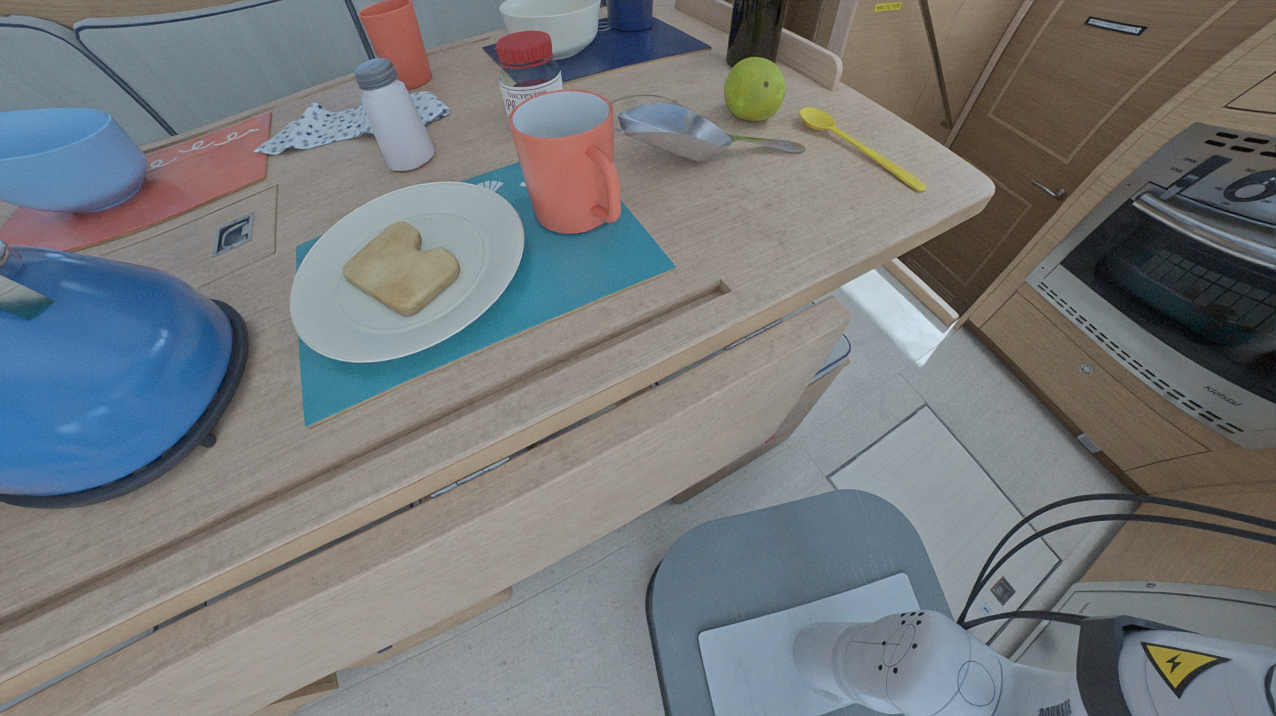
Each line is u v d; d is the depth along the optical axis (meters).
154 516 0.235
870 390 1.128
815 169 0.424
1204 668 0.153
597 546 0.927
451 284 0.327
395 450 0.264
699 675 0.552
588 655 0.806
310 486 0.264
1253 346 0.759
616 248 0.353
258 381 0.293
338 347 0.284
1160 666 0.162
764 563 0.635
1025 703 0.254
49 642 0.200
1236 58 0.576
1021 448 1.017
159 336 0.229
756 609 0.599
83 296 0.205
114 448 0.216
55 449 0.199
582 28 0.528
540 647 0.814
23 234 0.397
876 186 0.410
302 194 0.423
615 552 0.920
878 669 0.333
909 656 0.303
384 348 0.285
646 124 0.413
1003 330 1.084
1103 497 0.221
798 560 0.635
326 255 0.340
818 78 0.538
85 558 0.221
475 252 0.345
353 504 0.245
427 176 0.427
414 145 0.413
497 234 0.351
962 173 0.430
